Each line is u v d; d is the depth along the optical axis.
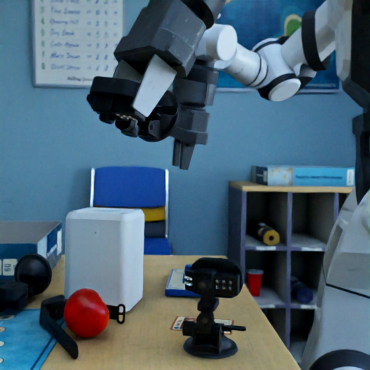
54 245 1.111
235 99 2.597
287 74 1.168
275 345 0.686
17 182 2.574
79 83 2.544
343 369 0.809
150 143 2.591
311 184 2.282
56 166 2.578
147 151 2.593
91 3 2.525
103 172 2.537
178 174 2.607
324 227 2.361
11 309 0.817
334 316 0.843
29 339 0.690
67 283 0.815
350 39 0.803
